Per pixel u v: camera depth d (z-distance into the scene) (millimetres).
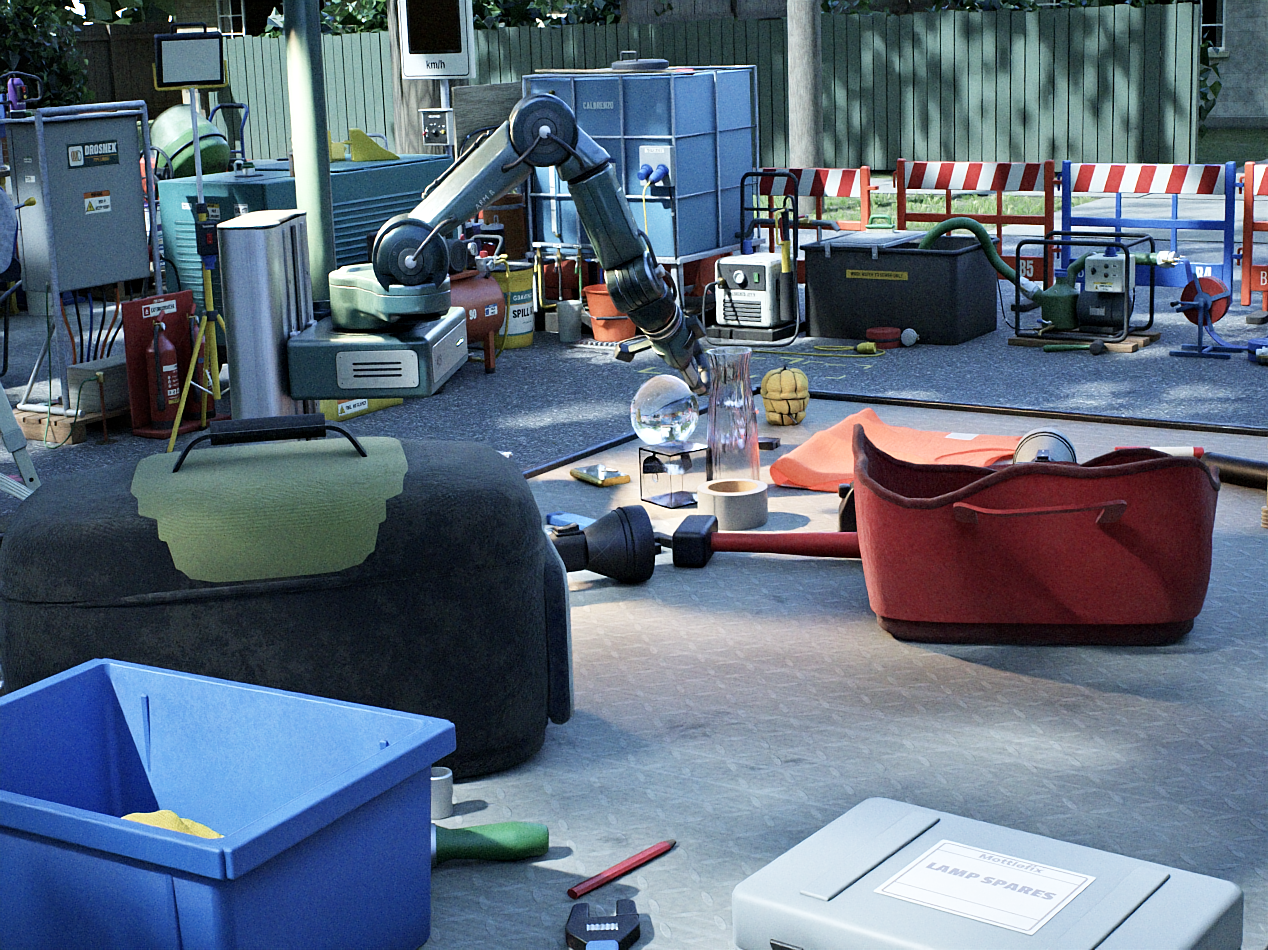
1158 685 2046
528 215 10939
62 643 1757
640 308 2658
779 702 2041
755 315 10446
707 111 10611
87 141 8621
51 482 1913
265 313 2656
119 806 1702
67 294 12892
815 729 1962
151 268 13268
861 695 2052
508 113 10958
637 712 2029
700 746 1929
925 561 2156
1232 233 10481
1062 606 2151
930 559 2153
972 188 11254
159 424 8588
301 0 2788
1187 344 9686
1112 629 2158
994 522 2130
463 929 1563
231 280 2649
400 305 2568
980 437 3204
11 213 5583
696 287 11119
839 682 2094
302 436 1887
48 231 8447
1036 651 2167
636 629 2301
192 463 1897
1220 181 10464
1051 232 10173
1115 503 2043
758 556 2584
